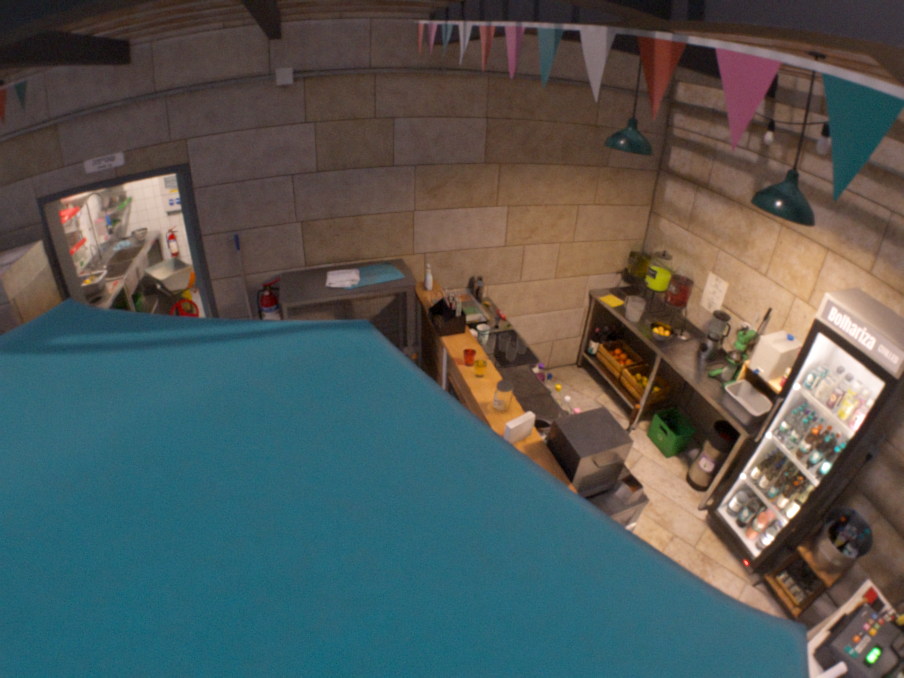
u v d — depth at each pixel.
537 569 0.417
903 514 1.645
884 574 1.708
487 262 3.460
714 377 2.891
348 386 0.643
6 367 0.527
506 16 1.481
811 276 2.272
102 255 4.192
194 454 0.435
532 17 1.317
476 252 3.380
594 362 4.114
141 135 2.121
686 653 0.322
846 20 0.416
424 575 0.385
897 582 1.603
